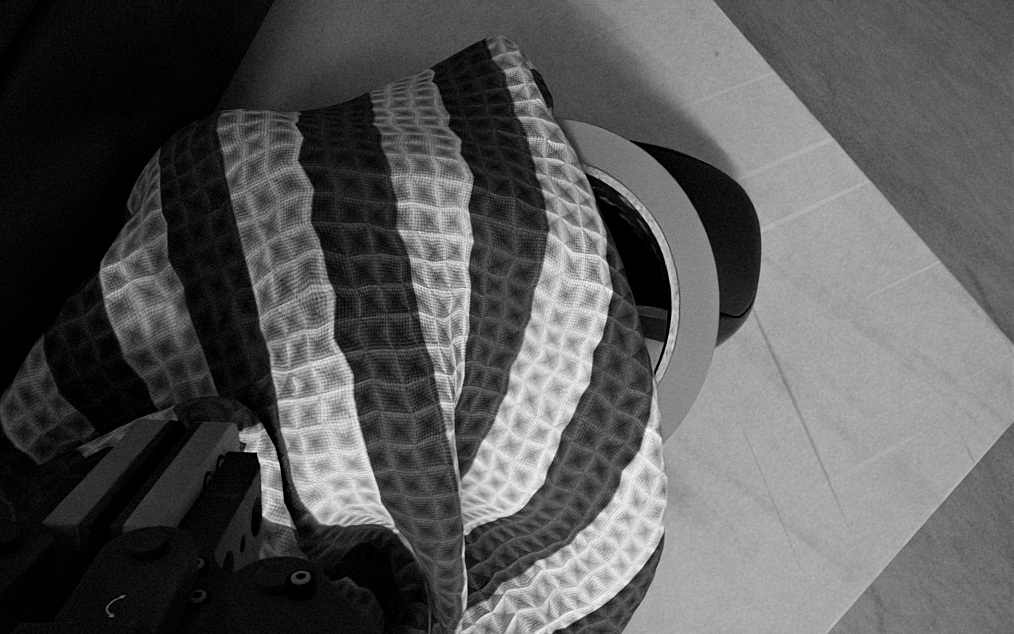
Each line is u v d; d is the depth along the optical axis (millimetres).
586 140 230
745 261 283
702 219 279
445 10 330
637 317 212
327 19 320
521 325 207
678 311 223
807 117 343
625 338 207
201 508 127
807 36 1430
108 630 85
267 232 182
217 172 191
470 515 241
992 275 1351
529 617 242
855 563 292
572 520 224
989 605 1192
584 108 327
